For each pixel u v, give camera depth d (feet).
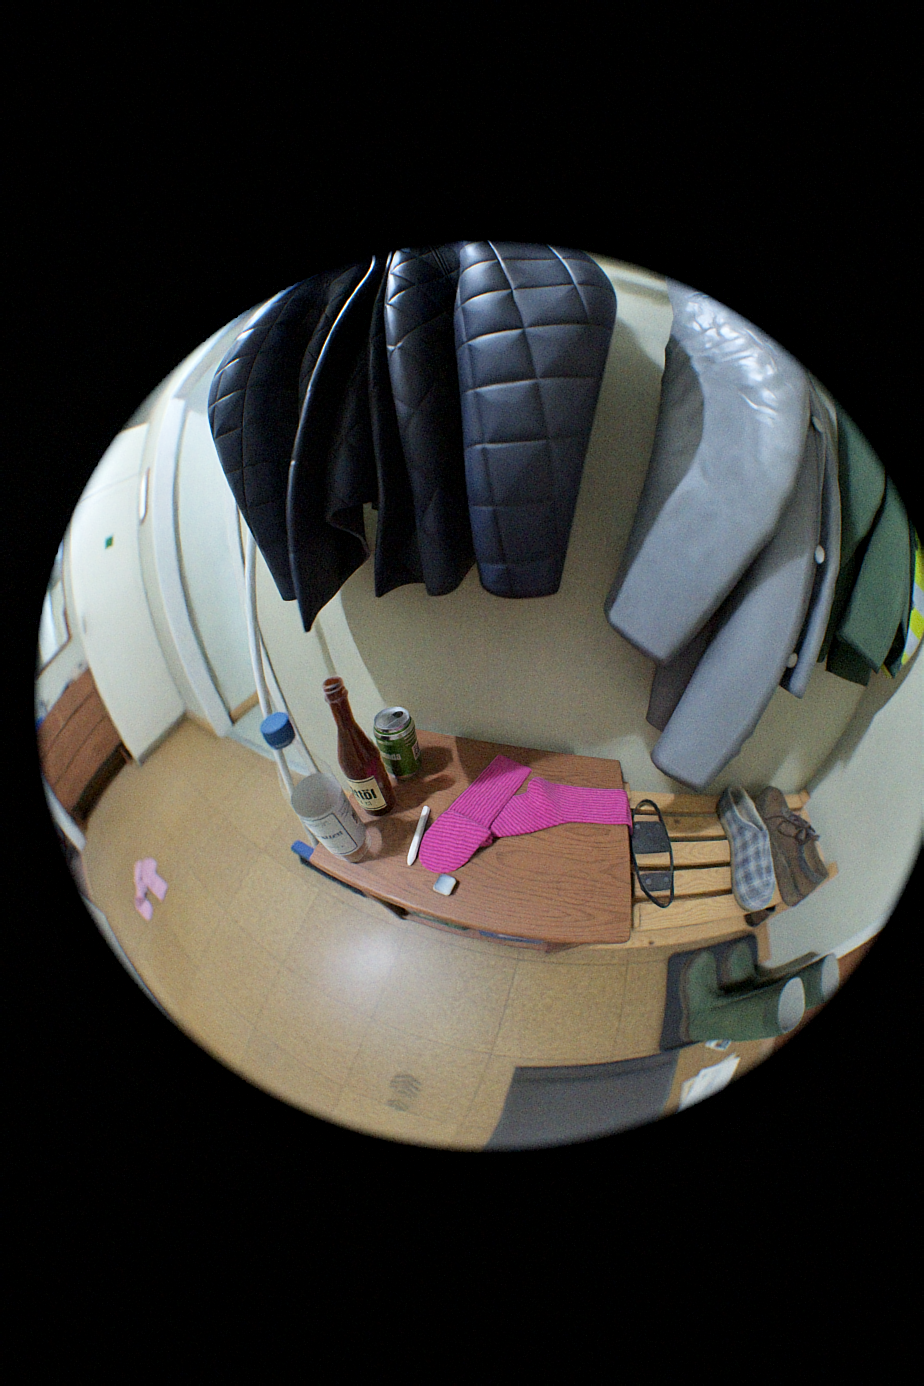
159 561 1.638
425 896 0.925
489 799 1.329
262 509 0.672
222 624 3.409
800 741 1.173
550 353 0.279
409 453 0.569
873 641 0.295
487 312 0.183
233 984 0.678
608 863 1.033
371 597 1.422
